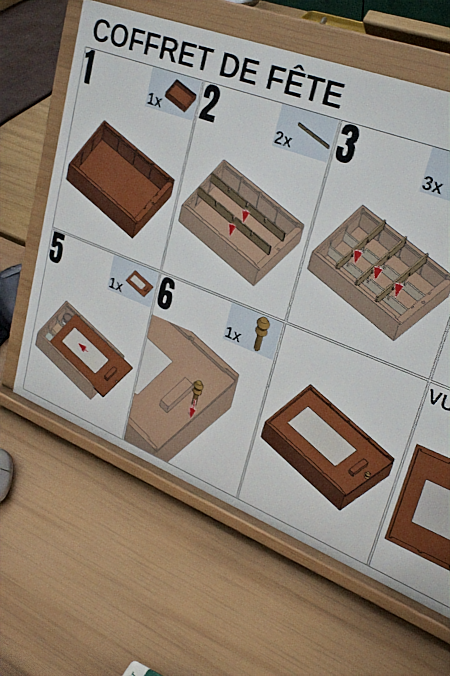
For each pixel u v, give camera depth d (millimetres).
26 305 706
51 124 666
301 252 581
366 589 583
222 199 603
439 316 542
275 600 601
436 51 519
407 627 584
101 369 678
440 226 533
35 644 583
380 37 535
